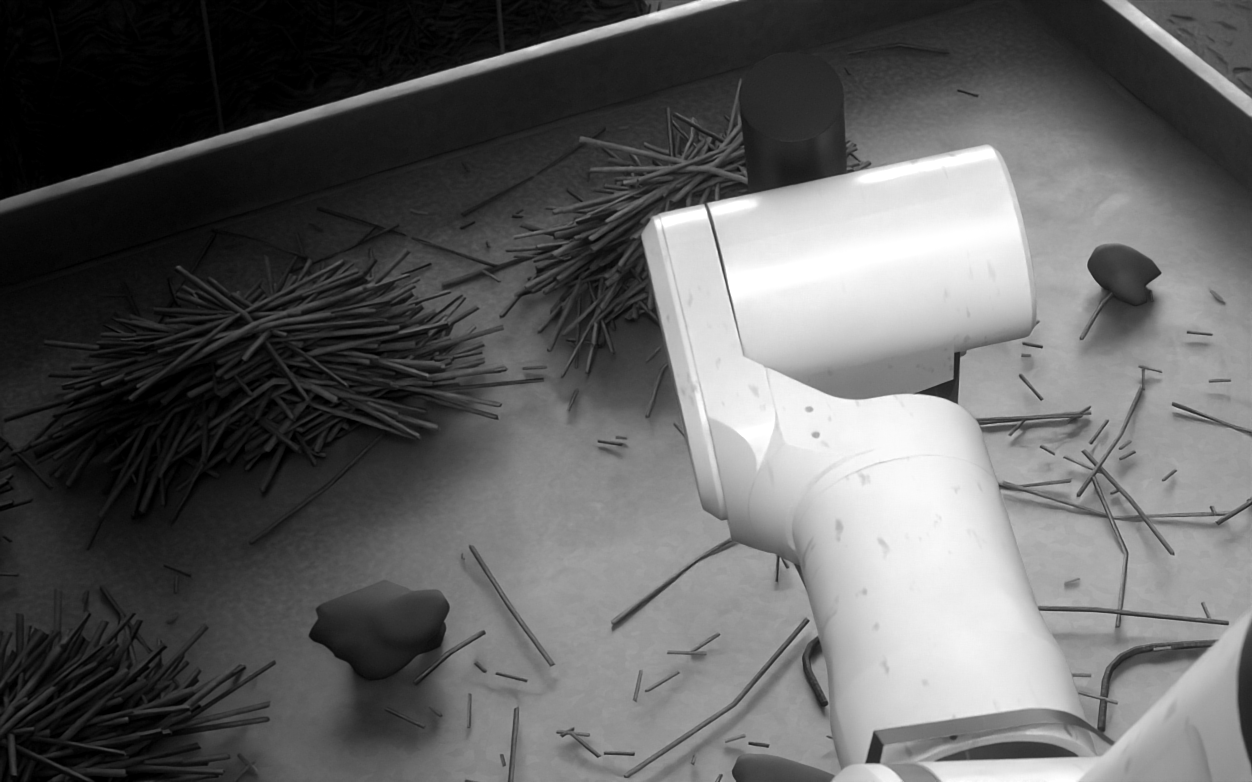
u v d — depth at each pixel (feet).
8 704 3.572
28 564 4.035
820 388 2.931
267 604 3.994
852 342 2.866
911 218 2.849
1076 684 3.946
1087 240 4.810
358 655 3.849
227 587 4.020
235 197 4.739
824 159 2.943
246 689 3.856
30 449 4.244
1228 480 4.317
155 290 4.583
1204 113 4.995
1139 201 4.912
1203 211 4.897
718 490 2.755
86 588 4.001
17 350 4.440
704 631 3.996
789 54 2.921
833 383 2.928
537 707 3.859
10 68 5.381
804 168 2.939
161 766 3.623
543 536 4.141
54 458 4.159
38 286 4.580
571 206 4.570
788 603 4.051
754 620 4.019
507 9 5.939
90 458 4.172
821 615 2.642
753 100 2.898
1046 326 4.609
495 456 4.282
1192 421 4.428
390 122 4.833
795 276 2.826
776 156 2.914
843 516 2.643
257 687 3.861
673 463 4.288
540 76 4.958
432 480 4.231
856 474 2.659
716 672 3.931
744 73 5.191
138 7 5.433
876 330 2.863
